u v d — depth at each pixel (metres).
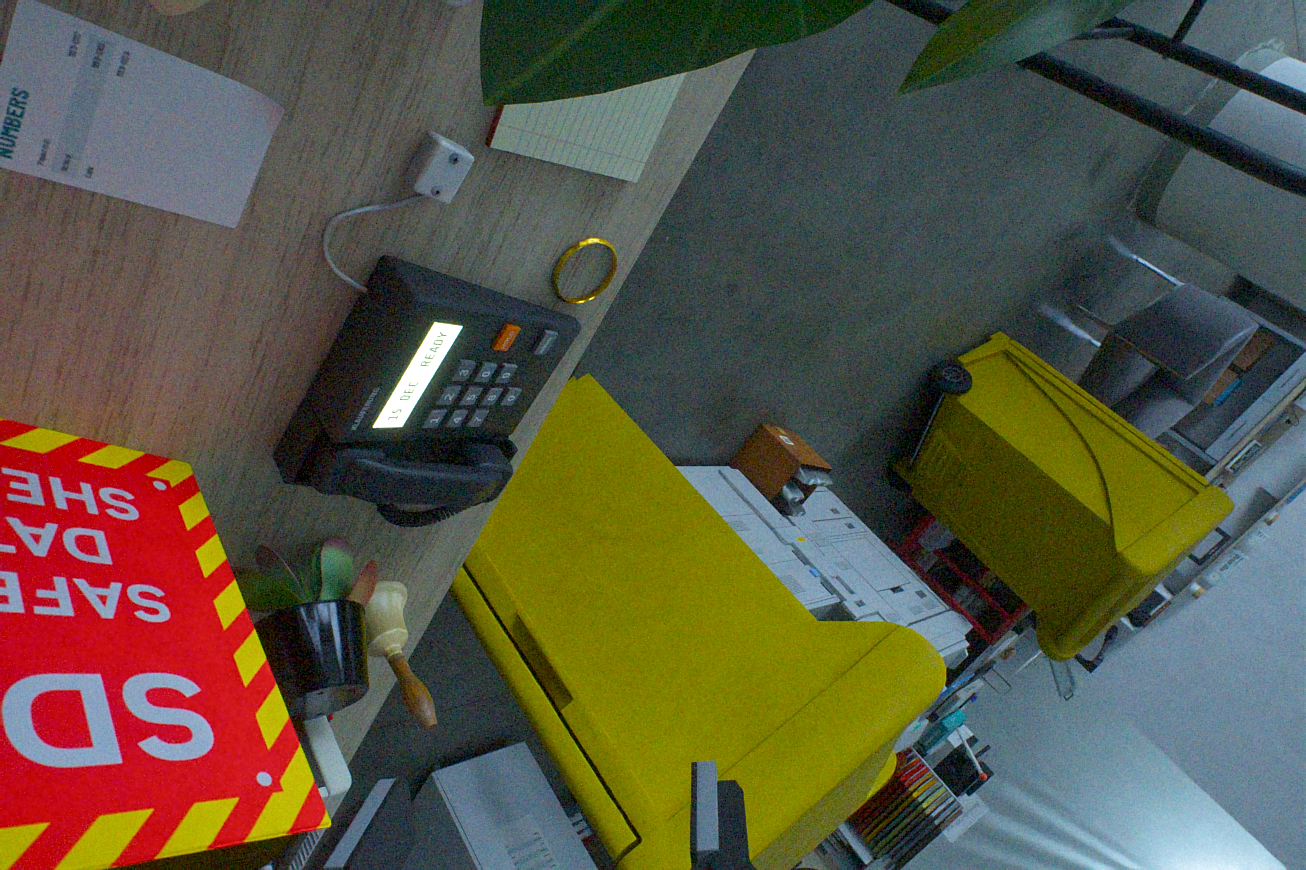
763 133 2.136
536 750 4.138
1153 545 3.213
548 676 1.601
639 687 1.529
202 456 0.612
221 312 0.545
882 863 11.233
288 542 0.726
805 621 1.563
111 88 0.426
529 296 0.702
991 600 5.319
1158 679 7.127
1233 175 3.607
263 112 0.477
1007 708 10.217
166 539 0.524
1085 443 3.611
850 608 2.735
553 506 1.808
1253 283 6.290
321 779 0.674
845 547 3.513
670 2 0.192
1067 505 3.484
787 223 2.457
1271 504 6.650
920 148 2.613
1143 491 3.420
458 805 3.369
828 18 0.193
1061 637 3.659
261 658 0.502
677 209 2.133
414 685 0.792
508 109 0.564
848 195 2.549
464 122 0.558
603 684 1.541
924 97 2.447
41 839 0.333
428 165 0.542
